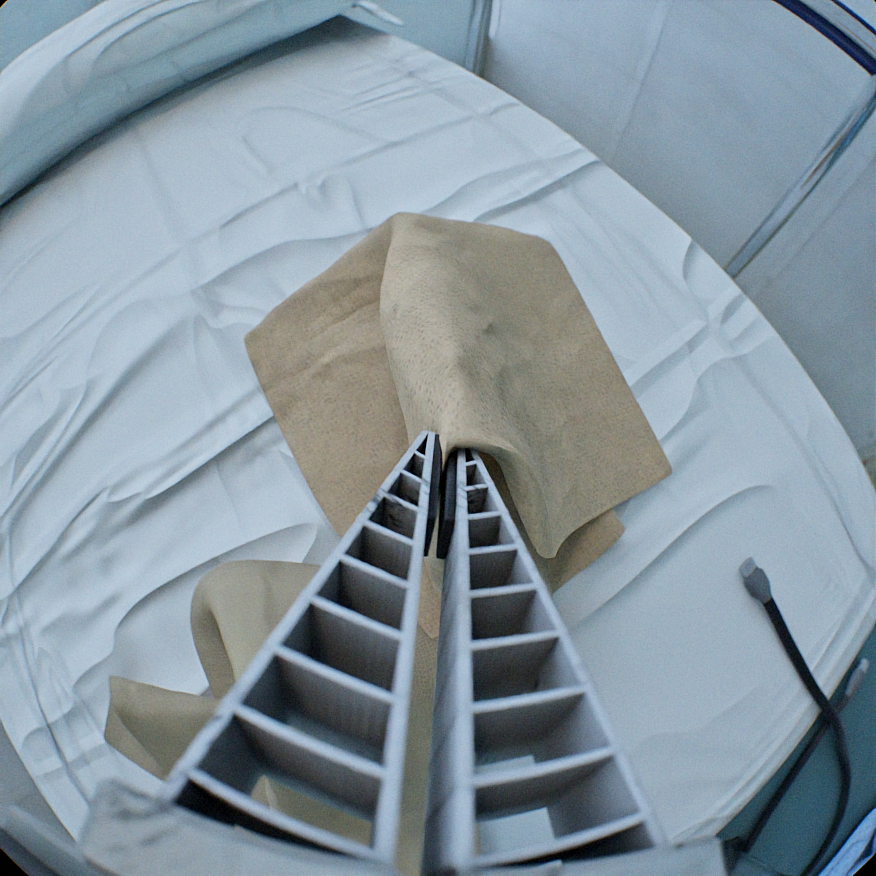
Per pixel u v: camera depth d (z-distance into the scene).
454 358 0.126
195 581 0.199
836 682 0.184
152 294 0.254
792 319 0.950
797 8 0.121
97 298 0.253
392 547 0.074
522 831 0.163
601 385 0.243
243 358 0.241
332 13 0.334
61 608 0.184
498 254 0.246
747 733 0.178
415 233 0.204
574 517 0.189
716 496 0.227
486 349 0.156
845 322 0.792
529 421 0.179
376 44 0.376
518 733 0.052
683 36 0.674
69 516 0.203
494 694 0.063
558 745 0.052
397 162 0.300
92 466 0.214
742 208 0.900
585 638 0.200
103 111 0.287
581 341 0.252
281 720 0.054
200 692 0.180
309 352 0.240
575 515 0.191
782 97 0.587
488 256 0.240
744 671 0.192
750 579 0.202
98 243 0.271
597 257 0.277
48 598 0.185
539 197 0.294
